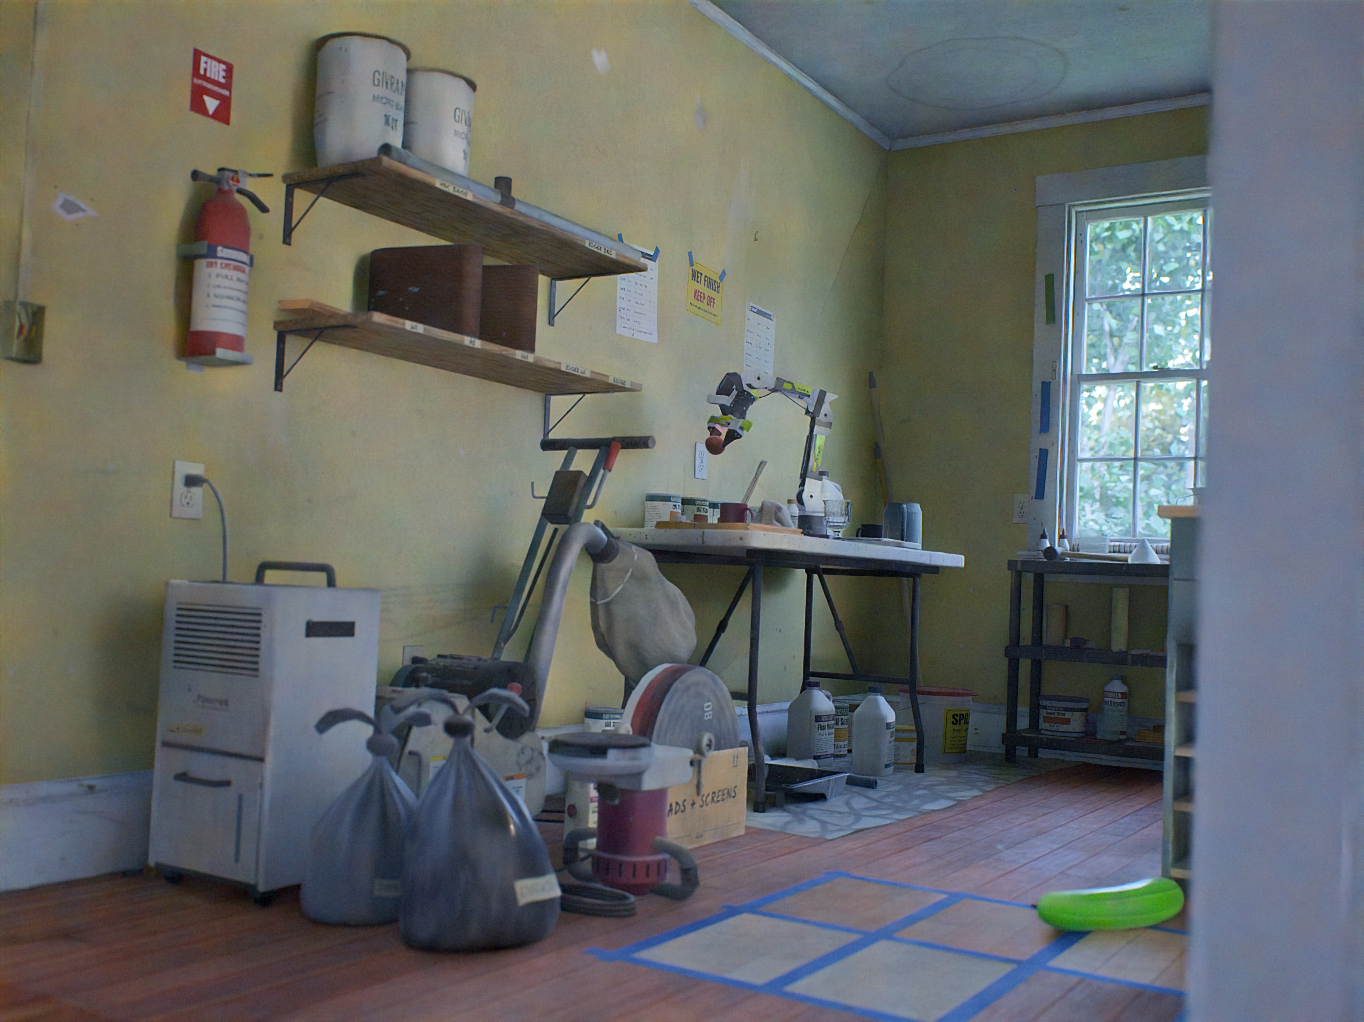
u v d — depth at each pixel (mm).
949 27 4508
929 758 4805
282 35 2899
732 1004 1914
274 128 2883
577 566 3825
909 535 4597
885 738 4351
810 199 5035
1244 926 922
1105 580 5036
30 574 2425
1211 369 961
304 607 2383
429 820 2132
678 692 3024
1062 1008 1963
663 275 4186
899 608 5488
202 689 2424
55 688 2469
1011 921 2483
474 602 3451
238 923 2231
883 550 4058
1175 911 2509
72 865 2478
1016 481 5260
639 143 4065
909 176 5585
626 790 2531
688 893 2507
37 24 2410
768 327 4764
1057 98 5100
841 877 2800
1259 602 930
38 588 2438
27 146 2399
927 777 4387
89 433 2521
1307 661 912
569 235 3276
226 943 2110
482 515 3474
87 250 2513
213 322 2635
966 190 5447
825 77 4994
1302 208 931
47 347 2447
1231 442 946
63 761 2484
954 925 2433
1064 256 5197
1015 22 4447
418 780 2631
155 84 2633
